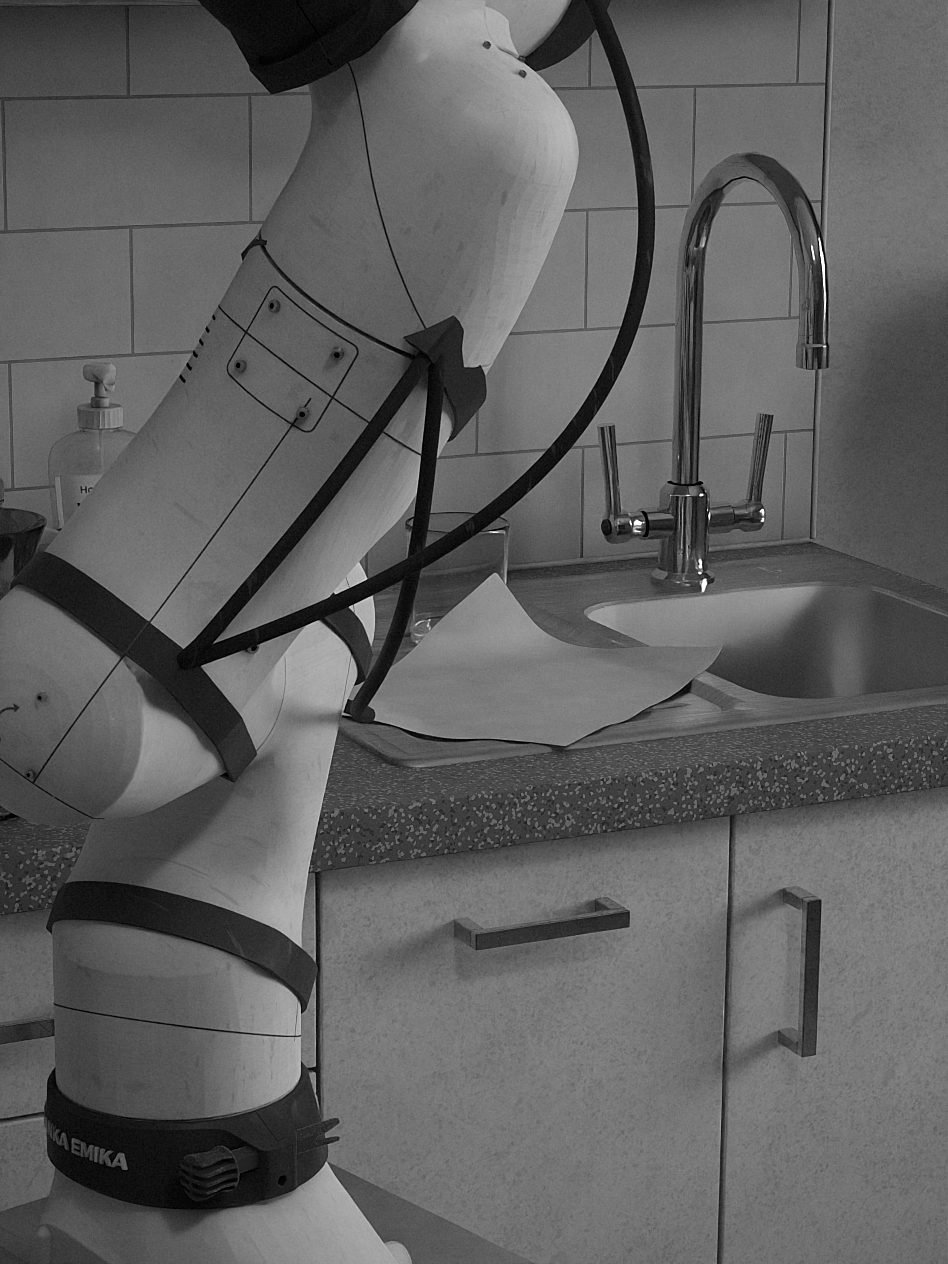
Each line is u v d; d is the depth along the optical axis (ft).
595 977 6.558
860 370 8.771
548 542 8.412
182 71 7.664
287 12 3.777
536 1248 6.640
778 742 6.645
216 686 4.009
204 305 7.823
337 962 6.272
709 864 6.625
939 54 8.662
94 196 7.633
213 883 4.312
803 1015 6.693
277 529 4.008
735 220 8.455
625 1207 6.721
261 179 7.818
